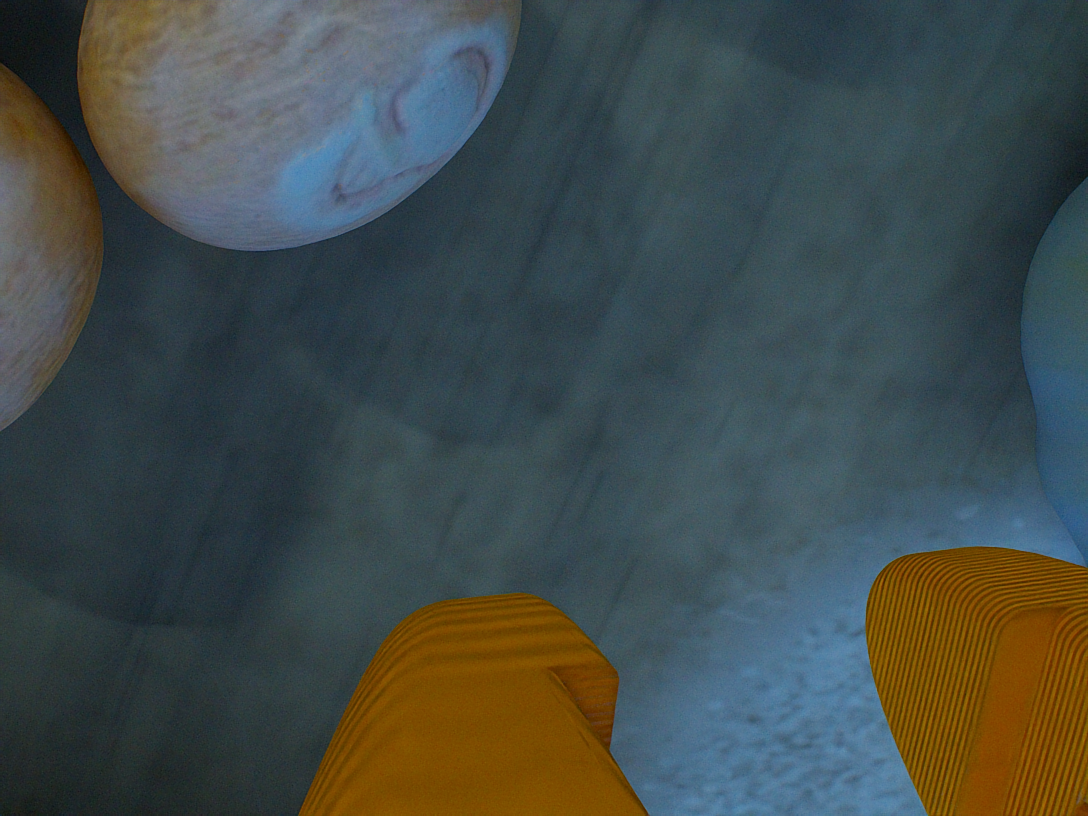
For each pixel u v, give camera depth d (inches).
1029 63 6.53
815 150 6.49
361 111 5.01
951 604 3.29
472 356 6.53
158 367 6.27
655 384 6.75
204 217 5.16
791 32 6.27
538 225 6.37
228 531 6.61
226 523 6.59
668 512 7.00
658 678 7.34
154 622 6.70
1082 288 6.17
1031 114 6.62
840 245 6.67
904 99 6.48
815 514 7.16
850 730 7.69
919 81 6.46
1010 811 3.32
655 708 7.40
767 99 6.36
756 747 7.61
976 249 6.81
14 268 5.01
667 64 6.22
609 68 6.18
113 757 6.92
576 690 3.00
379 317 6.38
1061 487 6.38
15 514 6.39
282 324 6.31
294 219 5.19
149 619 6.69
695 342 6.71
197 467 6.47
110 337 6.19
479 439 6.68
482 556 6.90
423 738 2.77
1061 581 3.26
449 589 6.93
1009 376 7.10
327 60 4.92
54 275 5.10
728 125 6.37
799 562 7.25
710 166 6.42
